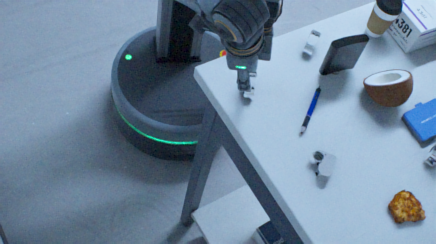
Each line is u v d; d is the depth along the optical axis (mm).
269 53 791
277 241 1541
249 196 1707
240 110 997
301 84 1057
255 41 755
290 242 1039
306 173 945
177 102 1755
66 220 1733
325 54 1114
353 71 1101
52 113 1948
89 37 2176
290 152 964
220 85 1022
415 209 917
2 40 2096
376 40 1166
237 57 781
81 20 2220
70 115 1956
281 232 1061
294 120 1005
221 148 1985
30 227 1698
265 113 1003
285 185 924
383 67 1123
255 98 1018
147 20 2279
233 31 688
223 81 1028
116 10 2283
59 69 2062
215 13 696
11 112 1921
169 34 1720
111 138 1932
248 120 987
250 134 971
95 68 2093
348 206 922
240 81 872
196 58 1859
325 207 913
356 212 918
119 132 1951
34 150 1853
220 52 1904
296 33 1134
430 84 1120
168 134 1716
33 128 1900
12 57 2058
